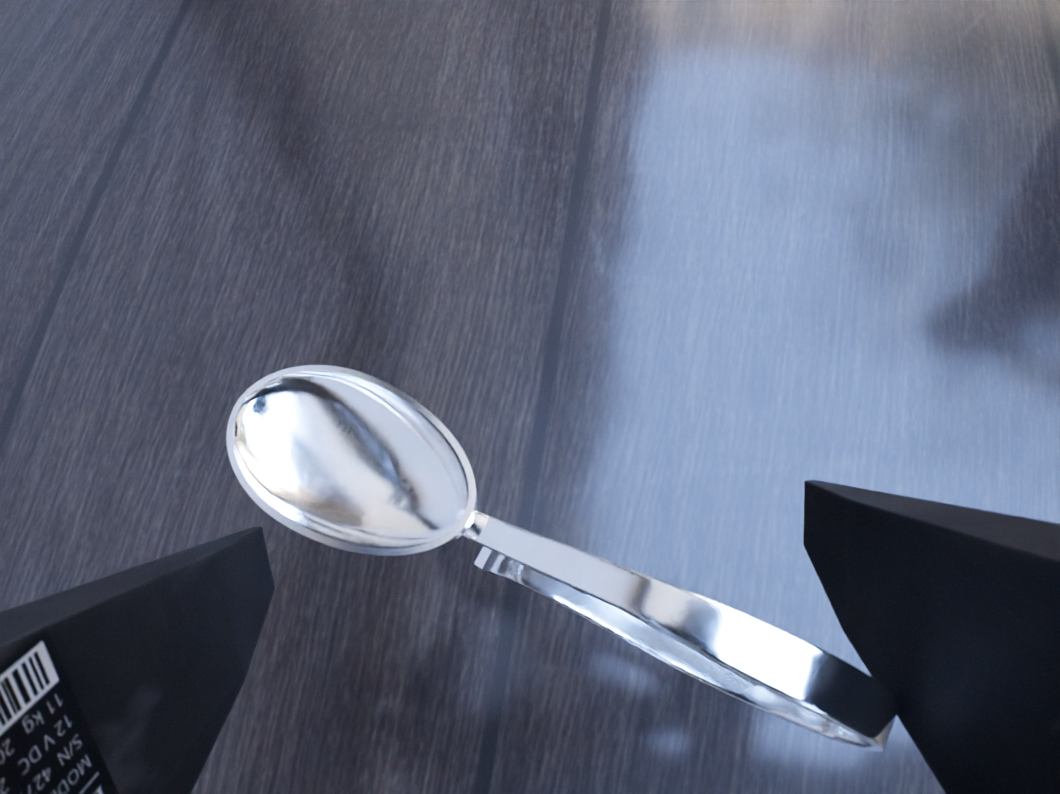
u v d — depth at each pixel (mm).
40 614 62
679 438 189
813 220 209
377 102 232
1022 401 188
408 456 106
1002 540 60
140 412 199
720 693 168
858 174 214
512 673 172
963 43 231
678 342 198
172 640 75
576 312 203
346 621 177
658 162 219
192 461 193
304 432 107
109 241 219
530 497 186
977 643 63
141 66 245
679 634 76
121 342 207
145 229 220
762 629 75
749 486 184
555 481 187
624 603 79
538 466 188
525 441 191
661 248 208
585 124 225
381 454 107
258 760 167
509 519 184
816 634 171
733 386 193
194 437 196
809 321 198
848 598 86
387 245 213
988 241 205
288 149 227
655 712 167
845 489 90
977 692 64
